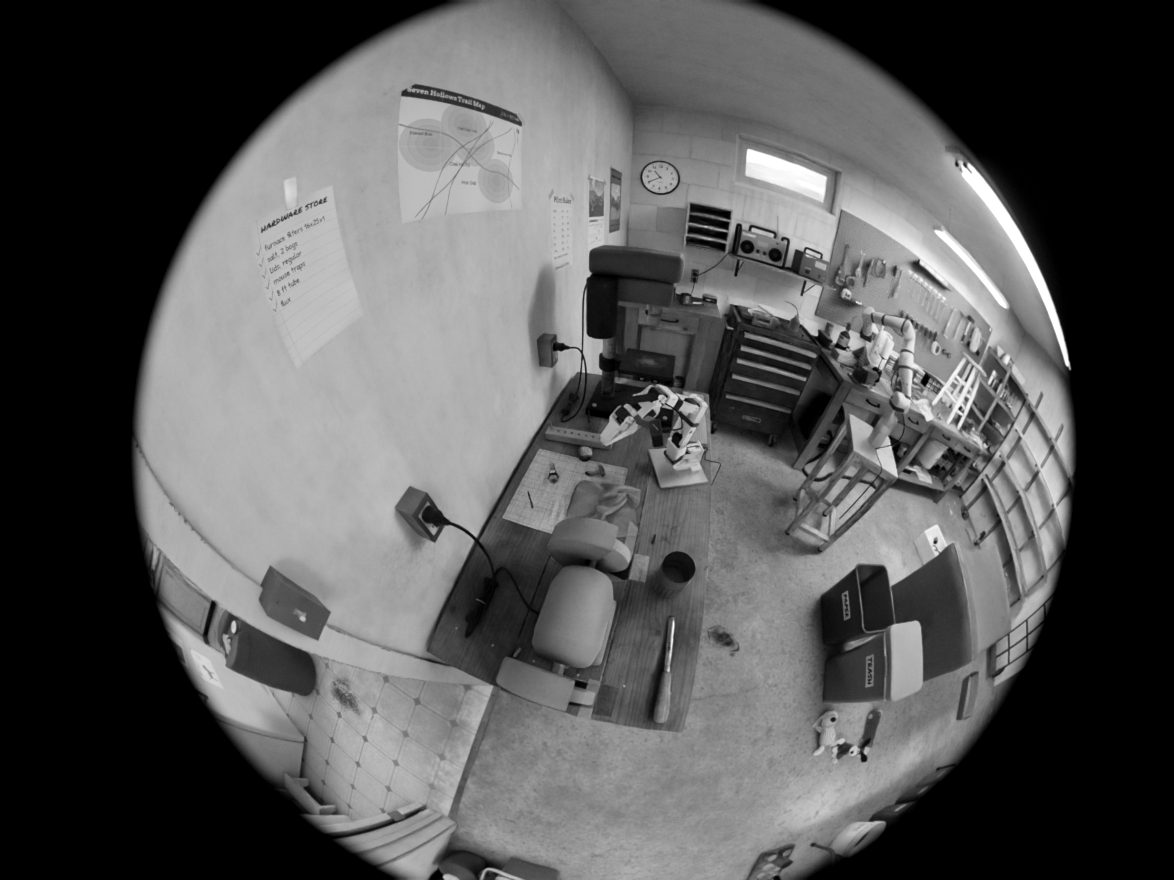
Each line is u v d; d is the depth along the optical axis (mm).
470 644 517
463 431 604
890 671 521
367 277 264
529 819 508
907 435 2036
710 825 449
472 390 605
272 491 185
